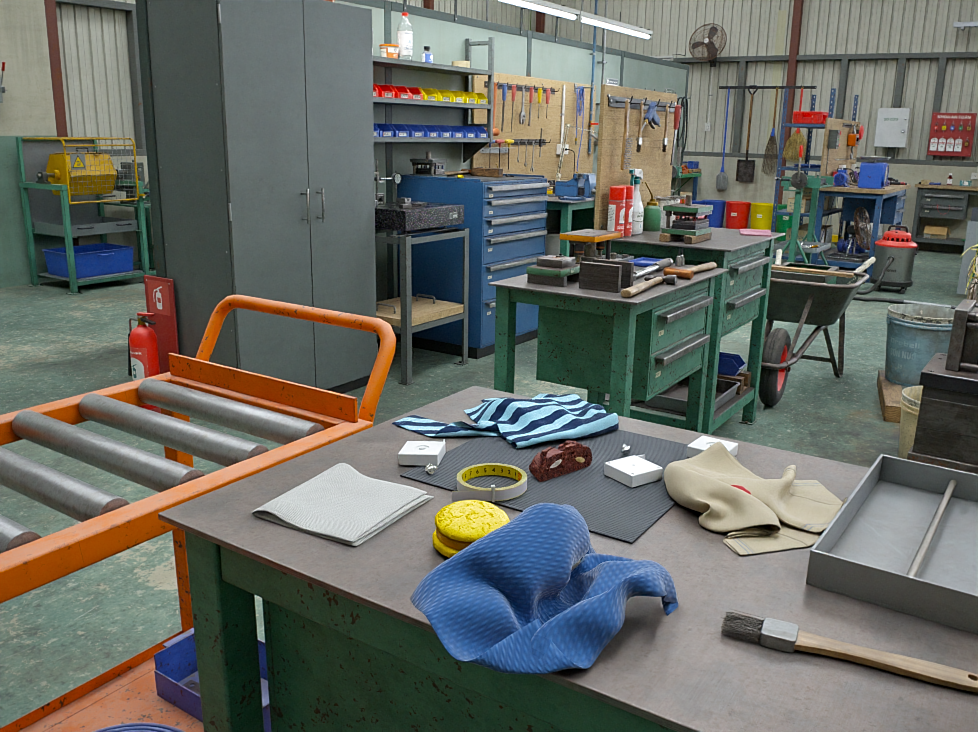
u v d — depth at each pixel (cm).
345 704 88.8
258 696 95.4
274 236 359.6
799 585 77.7
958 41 978.4
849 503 87.8
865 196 764.5
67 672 198.6
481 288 472.1
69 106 710.5
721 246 315.3
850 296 409.9
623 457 107.8
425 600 67.5
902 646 68.3
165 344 377.2
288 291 371.6
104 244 724.4
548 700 66.6
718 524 88.1
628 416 254.2
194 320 365.7
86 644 209.8
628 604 74.2
